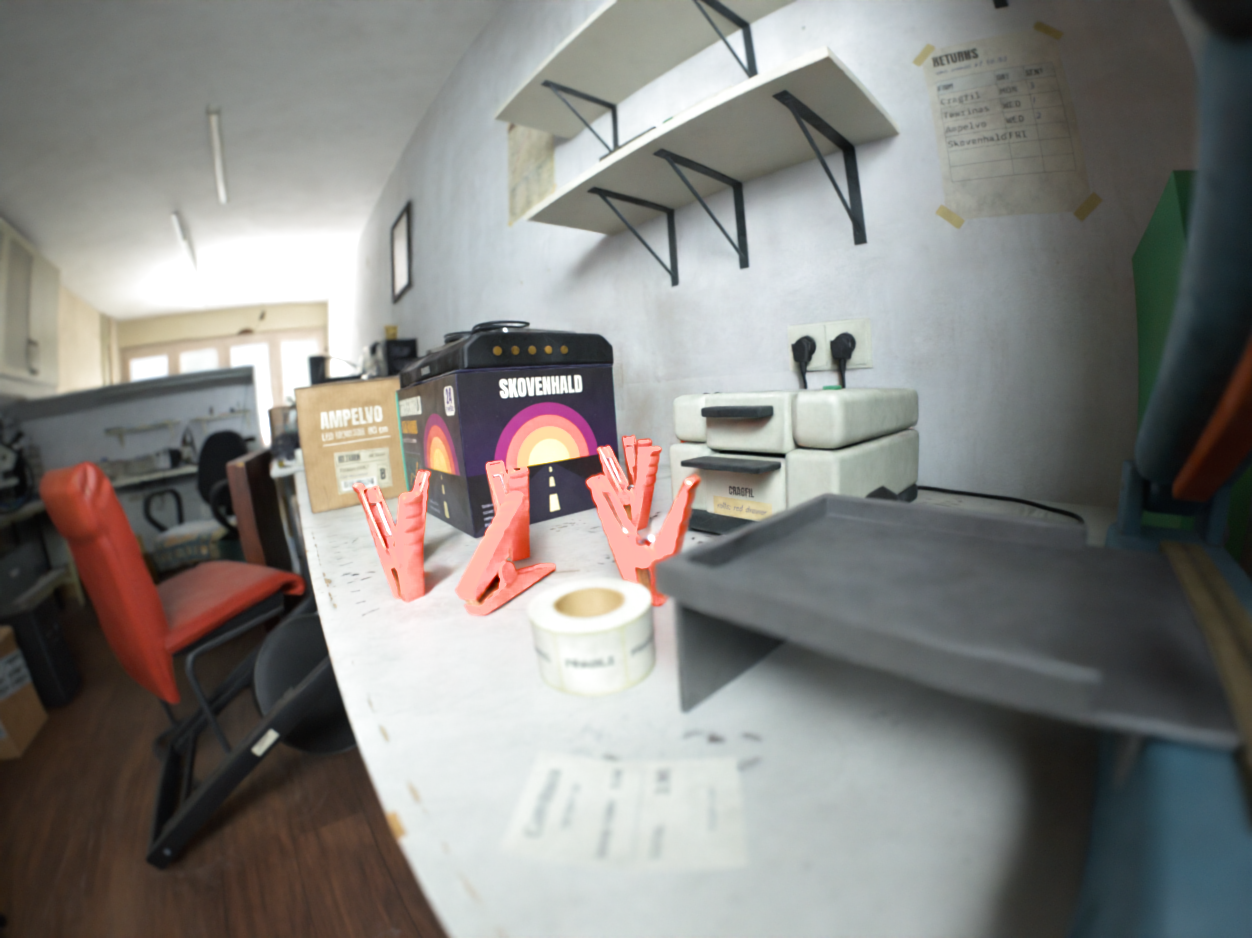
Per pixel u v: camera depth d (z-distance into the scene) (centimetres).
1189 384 11.1
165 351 381.7
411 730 19.8
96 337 277.0
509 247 142.4
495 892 11.5
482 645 28.7
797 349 73.4
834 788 15.7
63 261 165.2
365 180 255.7
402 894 61.5
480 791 16.2
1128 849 5.7
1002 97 43.7
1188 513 18.1
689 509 32.3
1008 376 54.3
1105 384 44.8
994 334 54.5
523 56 122.5
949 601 16.0
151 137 119.0
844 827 13.7
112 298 267.3
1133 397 42.3
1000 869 10.1
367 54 137.7
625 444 66.5
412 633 30.1
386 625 31.1
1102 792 9.5
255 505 146.8
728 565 22.1
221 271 323.0
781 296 77.7
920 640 12.0
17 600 95.7
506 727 20.6
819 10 57.2
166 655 69.7
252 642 152.9
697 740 19.5
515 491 42.0
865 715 19.8
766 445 42.8
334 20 109.7
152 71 82.4
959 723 17.9
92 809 48.5
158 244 223.0
